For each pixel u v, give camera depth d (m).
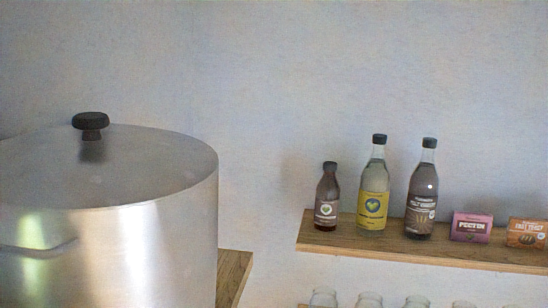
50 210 0.450
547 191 1.358
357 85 1.351
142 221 0.477
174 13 1.213
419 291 1.496
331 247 1.274
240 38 1.358
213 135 1.447
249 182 1.473
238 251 0.808
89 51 0.841
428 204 1.276
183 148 0.572
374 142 1.268
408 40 1.299
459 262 1.238
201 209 0.530
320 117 1.389
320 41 1.332
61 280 0.471
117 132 0.589
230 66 1.384
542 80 1.279
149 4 1.064
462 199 1.399
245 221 1.510
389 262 1.483
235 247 1.539
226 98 1.411
